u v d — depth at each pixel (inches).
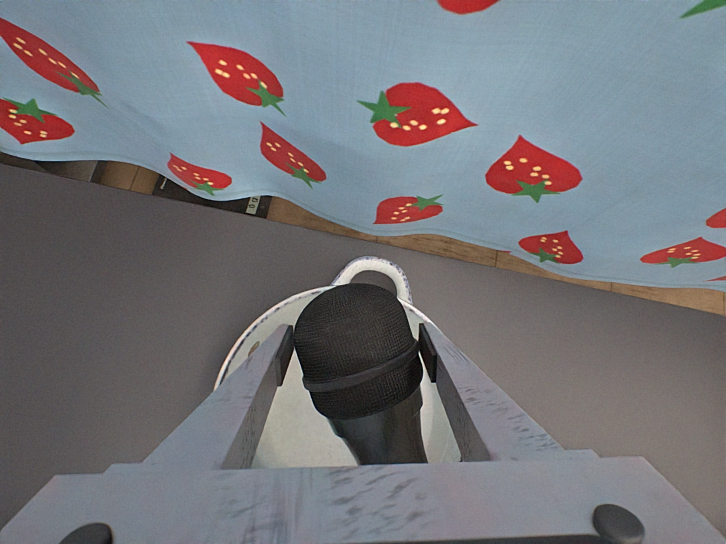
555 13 5.24
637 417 12.20
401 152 8.26
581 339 12.66
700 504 11.73
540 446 3.67
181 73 7.64
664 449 12.03
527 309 12.75
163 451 3.61
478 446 3.87
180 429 3.93
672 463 11.95
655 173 7.73
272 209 42.71
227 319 11.83
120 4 6.16
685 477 11.88
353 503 2.32
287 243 12.58
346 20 5.55
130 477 2.51
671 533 2.12
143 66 7.33
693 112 6.28
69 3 6.15
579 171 8.32
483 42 5.60
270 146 10.00
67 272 11.75
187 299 11.87
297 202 12.73
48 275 11.68
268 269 12.32
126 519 2.21
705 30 5.06
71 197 12.33
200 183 11.67
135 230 12.25
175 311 11.75
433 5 5.06
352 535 2.11
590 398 12.22
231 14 6.38
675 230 9.16
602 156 7.72
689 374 12.70
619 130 6.99
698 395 12.55
